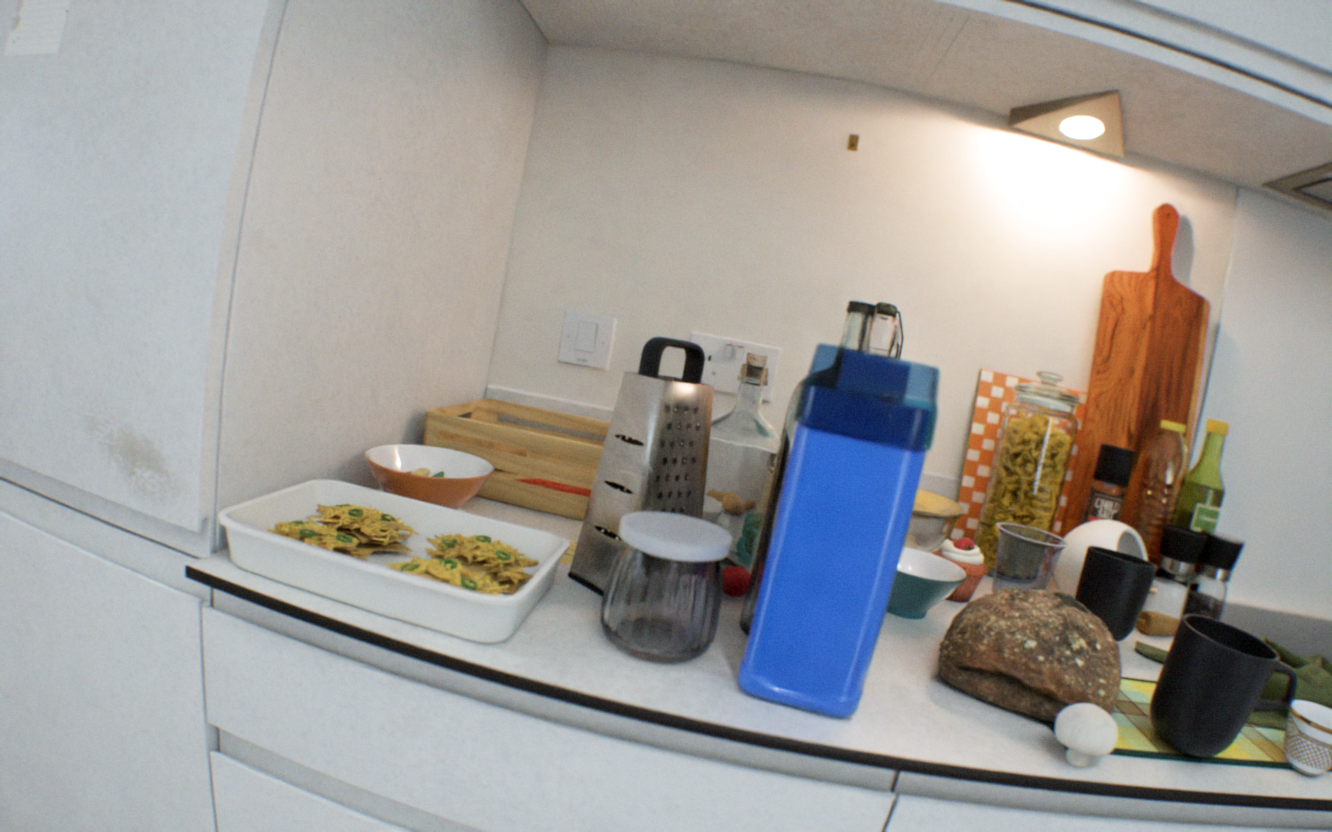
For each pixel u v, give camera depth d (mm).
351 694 511
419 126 737
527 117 1050
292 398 622
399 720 507
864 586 455
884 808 454
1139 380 940
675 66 1036
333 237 631
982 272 1003
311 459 674
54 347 525
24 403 541
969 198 991
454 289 940
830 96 1005
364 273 703
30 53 496
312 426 665
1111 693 464
